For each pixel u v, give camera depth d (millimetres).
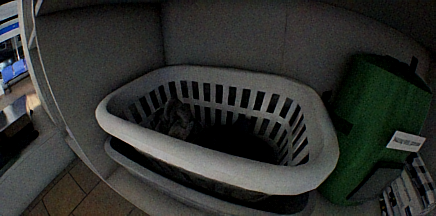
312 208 173
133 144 196
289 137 336
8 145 195
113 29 292
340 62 311
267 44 373
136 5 330
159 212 282
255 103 454
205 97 505
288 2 296
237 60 428
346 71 313
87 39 236
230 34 396
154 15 407
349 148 216
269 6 319
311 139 220
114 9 273
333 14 261
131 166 252
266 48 379
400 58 205
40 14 112
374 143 167
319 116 218
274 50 374
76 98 243
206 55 455
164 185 224
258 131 438
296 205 220
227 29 392
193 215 282
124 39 334
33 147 305
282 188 129
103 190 414
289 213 228
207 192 318
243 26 372
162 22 447
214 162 152
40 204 258
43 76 338
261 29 359
